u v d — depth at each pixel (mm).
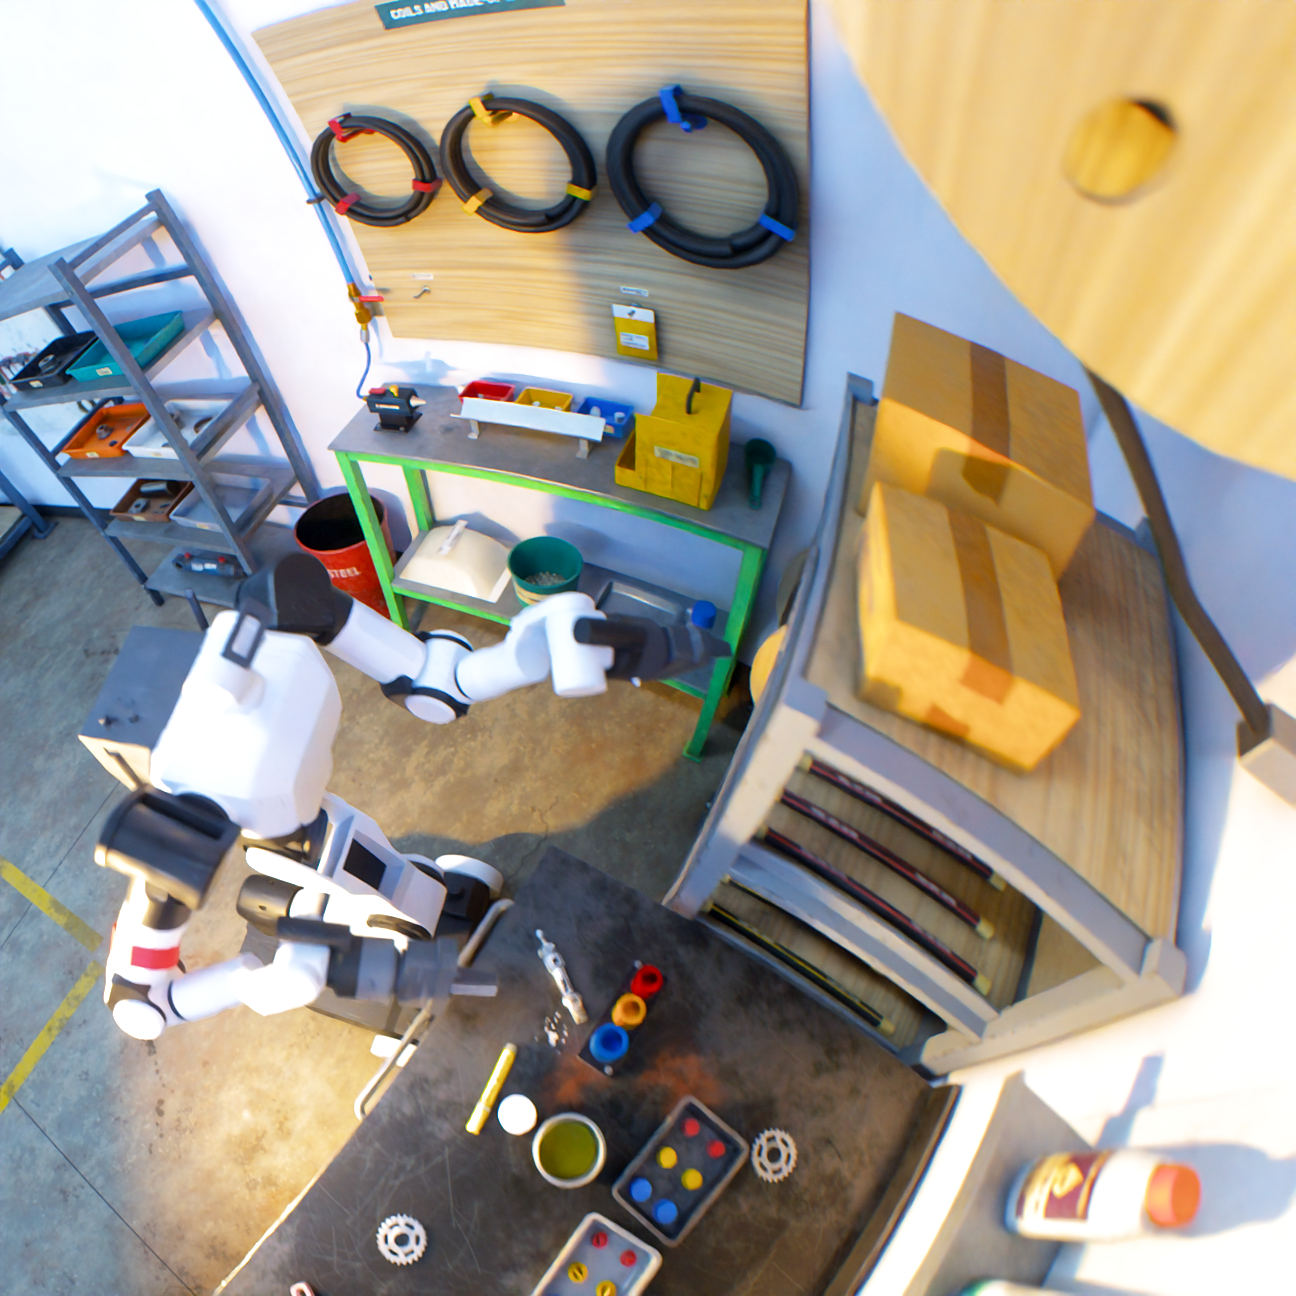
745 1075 655
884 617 282
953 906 420
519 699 1850
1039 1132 201
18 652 3265
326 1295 863
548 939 857
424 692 883
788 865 554
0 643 3385
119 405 2007
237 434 2046
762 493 814
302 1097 1859
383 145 705
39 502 3539
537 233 690
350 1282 853
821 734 372
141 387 1437
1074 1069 220
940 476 231
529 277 847
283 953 841
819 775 560
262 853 1145
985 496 196
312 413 1731
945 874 441
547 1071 807
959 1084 439
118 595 3006
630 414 970
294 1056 1910
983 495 197
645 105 294
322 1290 868
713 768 1469
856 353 447
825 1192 545
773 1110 620
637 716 1629
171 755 811
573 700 1753
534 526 1584
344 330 1332
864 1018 633
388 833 1965
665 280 636
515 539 1689
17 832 2814
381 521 1954
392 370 1378
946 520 227
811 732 372
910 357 200
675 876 1471
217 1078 2014
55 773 2809
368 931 1449
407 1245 831
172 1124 2041
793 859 572
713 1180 636
